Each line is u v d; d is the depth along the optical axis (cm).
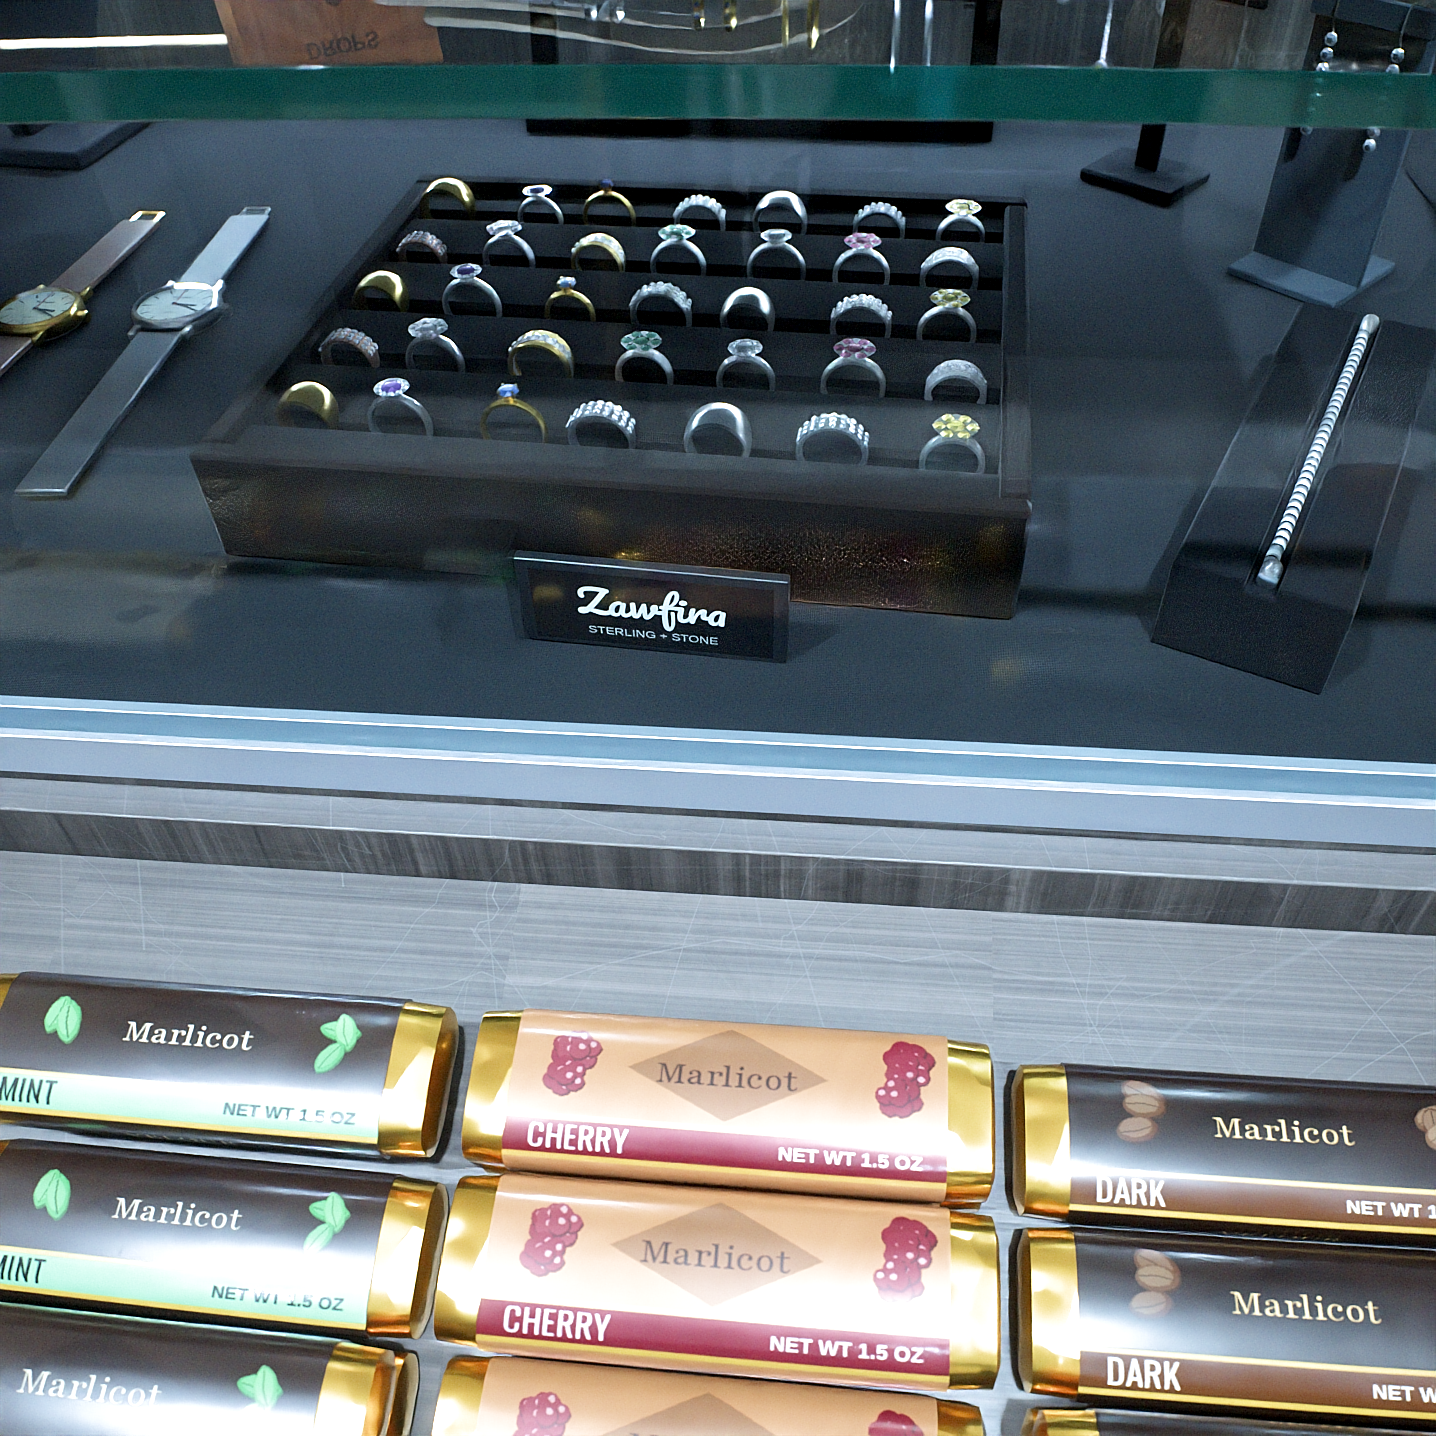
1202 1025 31.1
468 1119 27.6
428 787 34.3
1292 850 32.4
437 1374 28.3
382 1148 27.8
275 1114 27.8
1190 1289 26.6
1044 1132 28.5
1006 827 33.2
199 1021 28.8
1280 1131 28.1
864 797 32.9
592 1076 27.8
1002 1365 27.7
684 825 33.7
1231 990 31.5
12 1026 29.0
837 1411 26.0
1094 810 32.4
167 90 21.6
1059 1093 28.9
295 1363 25.3
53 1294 28.1
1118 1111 28.5
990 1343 25.0
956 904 33.7
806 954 32.5
